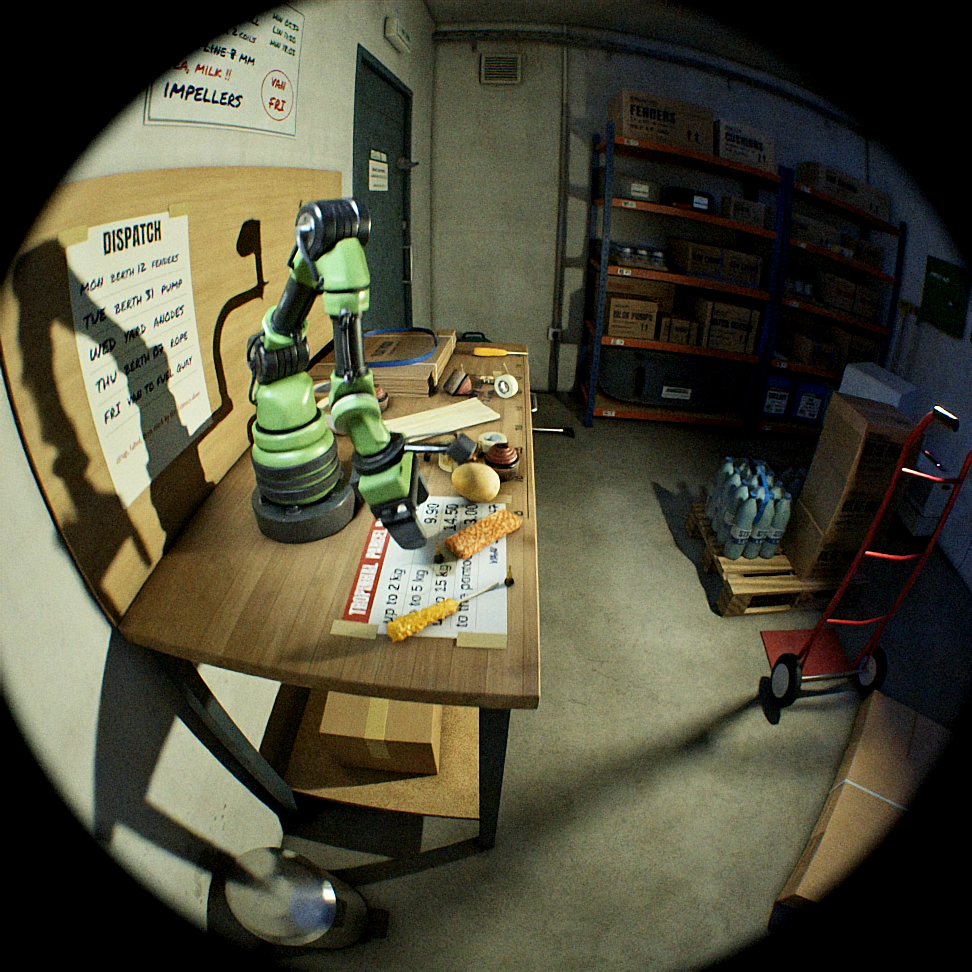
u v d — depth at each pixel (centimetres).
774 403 295.5
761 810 102.6
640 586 189.6
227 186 68.6
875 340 258.5
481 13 182.3
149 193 47.6
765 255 280.3
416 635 57.7
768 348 266.8
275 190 87.8
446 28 200.6
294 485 67.5
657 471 264.5
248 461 91.7
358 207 40.9
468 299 320.7
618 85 222.0
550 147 255.2
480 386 123.9
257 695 99.5
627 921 79.5
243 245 81.0
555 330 326.8
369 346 136.1
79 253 37.5
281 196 91.5
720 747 125.2
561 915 83.4
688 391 293.4
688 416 299.1
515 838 105.0
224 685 84.9
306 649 54.6
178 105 44.8
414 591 64.1
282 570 66.1
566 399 343.8
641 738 131.7
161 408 64.2
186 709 69.4
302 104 87.5
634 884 89.6
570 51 209.0
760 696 139.8
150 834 47.4
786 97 196.6
